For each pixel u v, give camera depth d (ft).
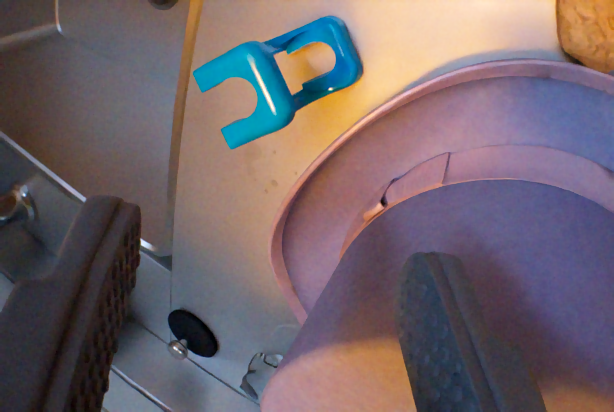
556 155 0.615
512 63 0.552
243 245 1.020
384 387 0.462
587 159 0.610
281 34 0.693
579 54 0.510
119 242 0.224
